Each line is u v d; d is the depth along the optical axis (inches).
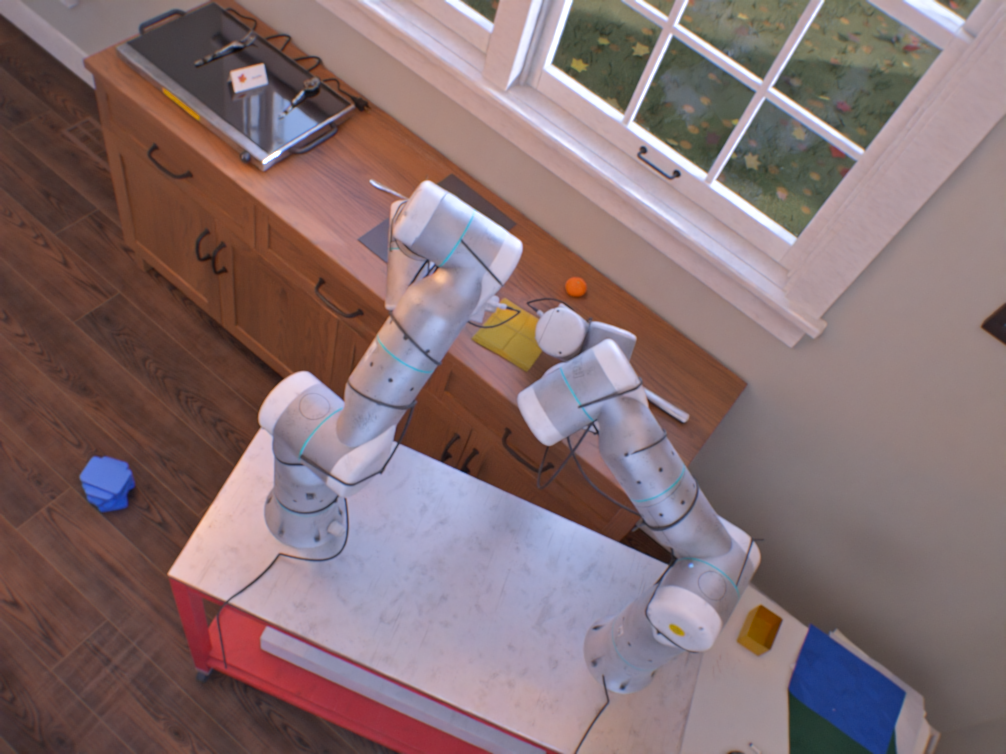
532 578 68.84
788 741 79.70
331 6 85.71
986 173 57.78
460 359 76.29
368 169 85.63
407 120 90.41
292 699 82.20
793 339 76.18
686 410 79.32
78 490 95.86
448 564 67.77
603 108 77.40
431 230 48.20
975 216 60.07
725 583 53.83
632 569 71.36
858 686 84.18
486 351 77.40
